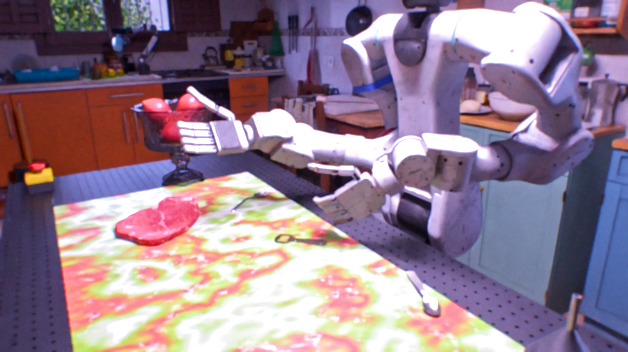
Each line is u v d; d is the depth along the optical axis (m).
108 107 3.631
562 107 0.888
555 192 1.795
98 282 0.845
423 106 1.002
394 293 0.797
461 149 0.855
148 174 1.490
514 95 0.867
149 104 1.269
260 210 1.176
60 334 0.701
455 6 2.424
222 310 0.755
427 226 1.088
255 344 0.672
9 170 3.385
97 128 3.629
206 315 0.742
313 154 1.177
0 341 0.687
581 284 2.059
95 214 1.163
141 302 0.780
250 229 1.063
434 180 0.909
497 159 0.911
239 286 0.825
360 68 1.159
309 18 3.846
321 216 1.135
